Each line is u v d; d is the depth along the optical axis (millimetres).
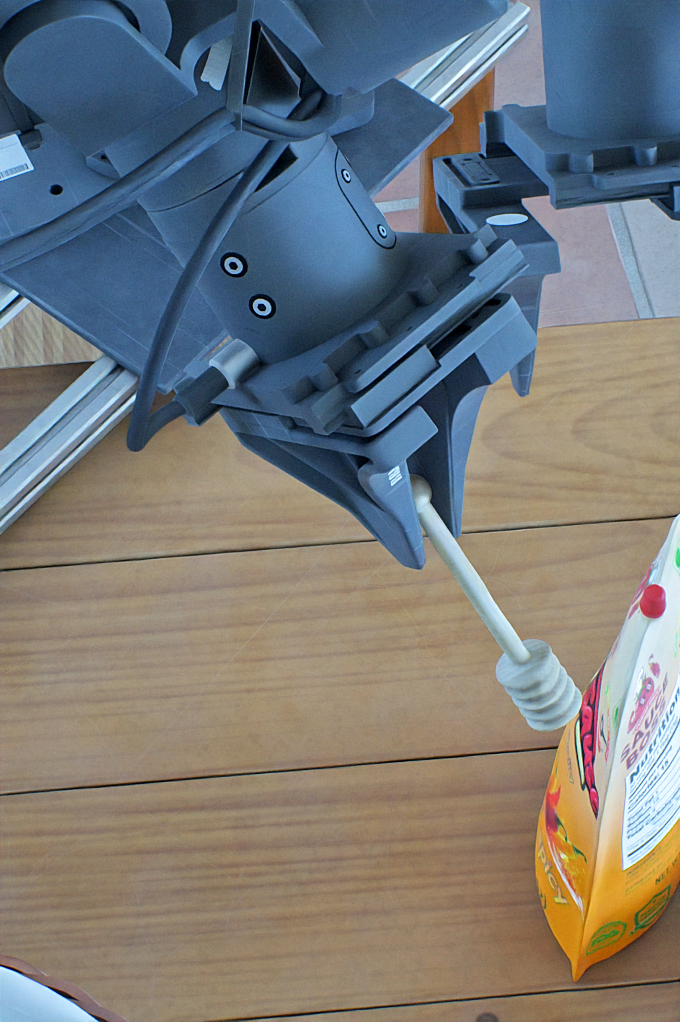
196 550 1256
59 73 781
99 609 1239
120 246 1305
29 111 800
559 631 1236
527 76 2390
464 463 927
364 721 1213
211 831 1186
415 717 1214
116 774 1199
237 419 916
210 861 1179
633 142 923
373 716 1214
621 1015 1147
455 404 889
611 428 1289
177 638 1232
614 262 2293
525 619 1239
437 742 1208
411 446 848
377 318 856
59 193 1316
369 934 1164
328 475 922
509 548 1257
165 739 1208
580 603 1243
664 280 2285
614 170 914
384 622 1237
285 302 857
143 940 1161
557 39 931
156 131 836
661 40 917
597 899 1109
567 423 1291
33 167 1315
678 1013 1147
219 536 1259
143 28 784
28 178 1312
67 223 765
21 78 778
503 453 1282
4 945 1160
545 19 935
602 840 1061
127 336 1280
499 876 1177
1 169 1314
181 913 1167
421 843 1184
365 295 861
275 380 858
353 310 860
